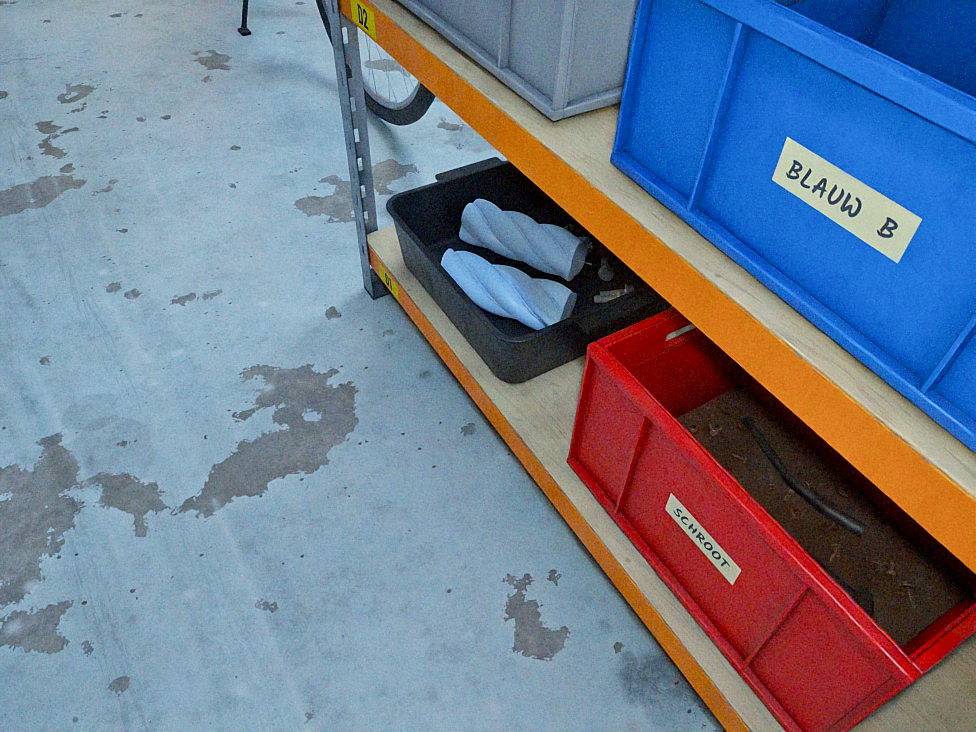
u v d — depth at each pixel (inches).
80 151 62.85
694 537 28.76
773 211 19.10
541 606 35.89
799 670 25.99
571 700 32.89
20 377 45.07
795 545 23.62
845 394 17.67
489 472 41.25
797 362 18.61
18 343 47.04
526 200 49.51
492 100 27.18
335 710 32.30
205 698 32.48
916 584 31.04
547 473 35.73
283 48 77.89
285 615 35.20
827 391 18.10
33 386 44.60
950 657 29.97
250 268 52.85
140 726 31.61
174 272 52.30
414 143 65.39
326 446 42.16
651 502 30.73
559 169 24.81
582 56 24.89
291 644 34.24
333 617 35.20
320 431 42.89
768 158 18.62
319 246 54.84
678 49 19.98
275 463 41.24
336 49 38.76
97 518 38.50
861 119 16.00
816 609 23.90
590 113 26.69
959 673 29.53
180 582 36.19
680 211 21.65
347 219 57.27
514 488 40.57
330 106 69.56
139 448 41.67
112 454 41.33
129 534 37.92
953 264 15.36
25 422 42.70
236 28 81.00
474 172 45.96
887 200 16.13
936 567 31.61
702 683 29.69
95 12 82.82
